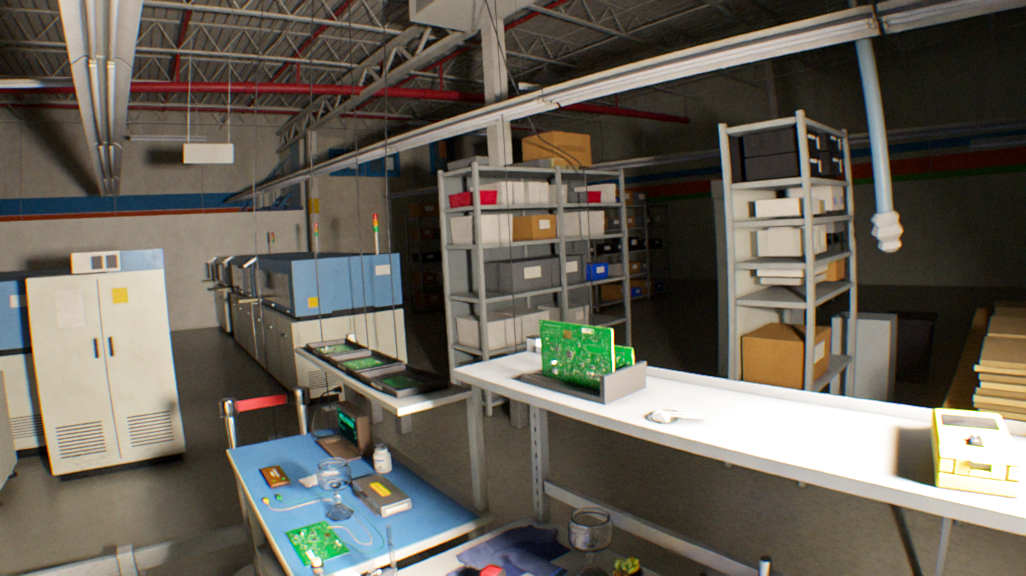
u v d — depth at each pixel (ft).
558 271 17.916
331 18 24.763
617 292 35.279
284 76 36.859
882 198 8.569
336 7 26.107
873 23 7.389
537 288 17.191
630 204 36.385
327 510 4.794
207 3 23.367
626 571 3.016
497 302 18.458
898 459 1.764
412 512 4.782
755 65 39.280
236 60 31.993
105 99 9.624
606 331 3.104
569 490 4.248
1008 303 9.595
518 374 3.825
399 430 14.493
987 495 1.378
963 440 1.561
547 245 19.987
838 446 1.991
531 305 19.411
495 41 20.269
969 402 5.533
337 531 4.395
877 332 11.794
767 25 27.847
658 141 48.443
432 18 17.674
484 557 3.940
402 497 4.895
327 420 12.373
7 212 33.473
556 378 3.485
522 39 33.434
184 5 19.686
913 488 1.536
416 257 38.072
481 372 3.943
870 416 2.233
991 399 4.490
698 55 9.732
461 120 15.481
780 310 12.277
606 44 34.867
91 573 6.469
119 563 6.706
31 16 20.637
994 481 1.365
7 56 24.423
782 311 12.364
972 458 1.426
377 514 4.728
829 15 7.906
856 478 1.700
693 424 2.528
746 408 2.639
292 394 7.909
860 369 12.151
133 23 6.199
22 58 25.143
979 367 4.661
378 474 5.441
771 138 9.936
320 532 4.355
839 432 2.128
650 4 27.818
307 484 5.355
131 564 6.818
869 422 2.167
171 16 23.918
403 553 4.117
